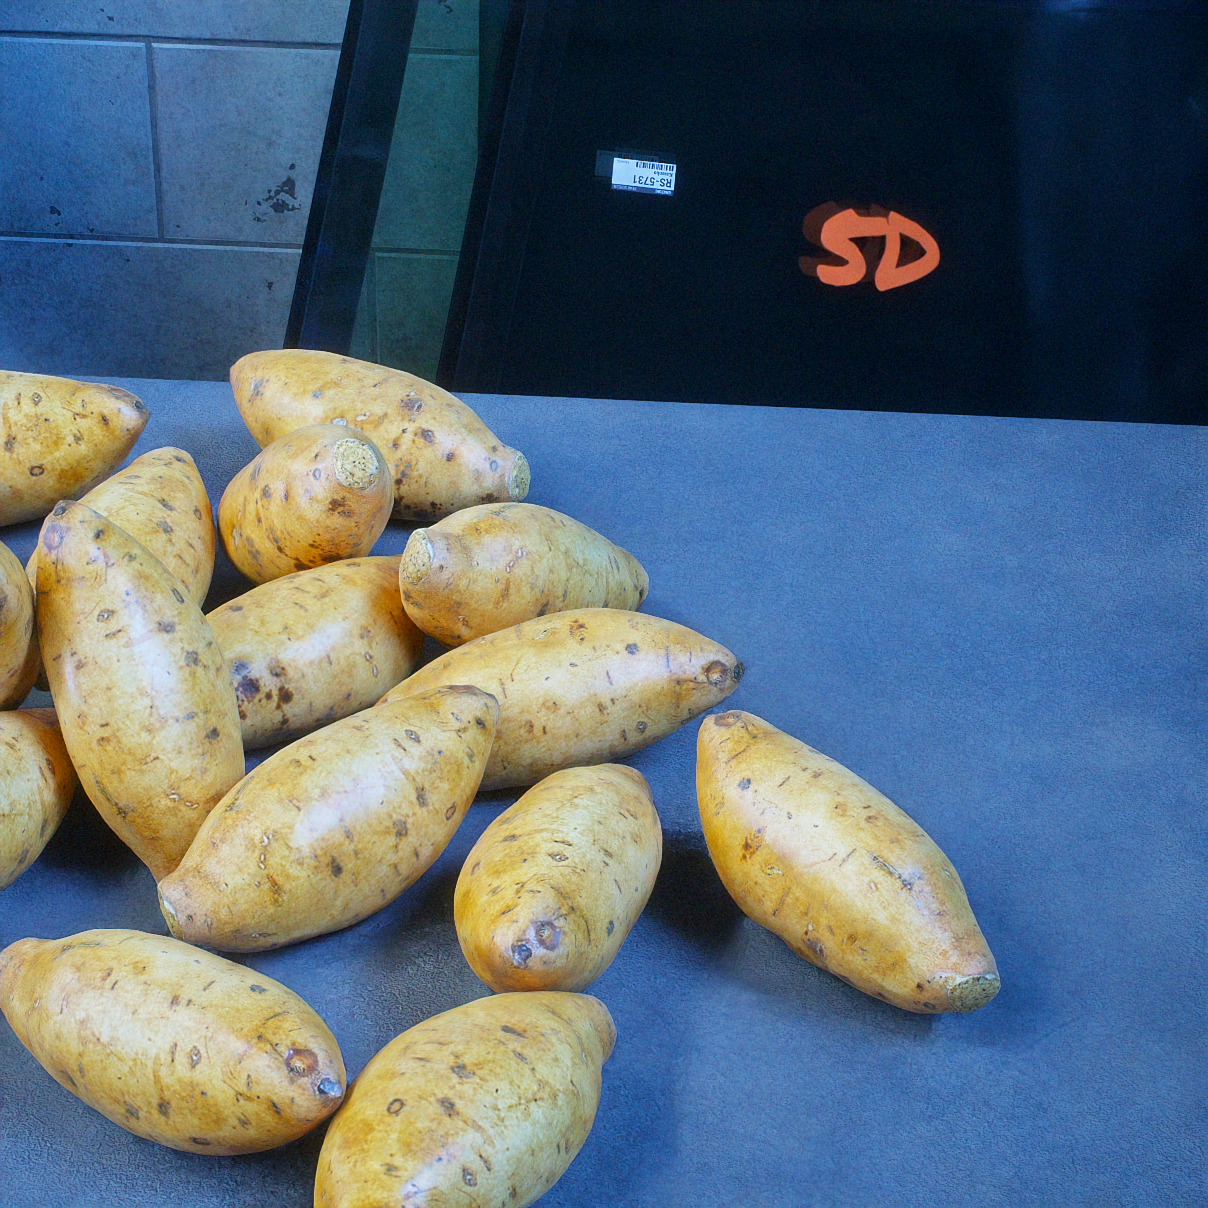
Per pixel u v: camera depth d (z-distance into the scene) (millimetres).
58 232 2707
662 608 953
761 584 967
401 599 871
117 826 806
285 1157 730
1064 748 890
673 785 869
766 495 1018
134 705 793
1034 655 934
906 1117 748
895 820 771
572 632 847
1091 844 849
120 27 2591
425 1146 670
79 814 851
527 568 867
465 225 2326
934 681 920
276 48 2597
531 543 870
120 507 903
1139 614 956
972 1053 769
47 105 2637
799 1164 732
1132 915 821
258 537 907
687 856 840
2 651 796
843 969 767
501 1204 680
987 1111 750
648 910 818
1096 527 1004
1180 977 798
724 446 1047
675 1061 764
